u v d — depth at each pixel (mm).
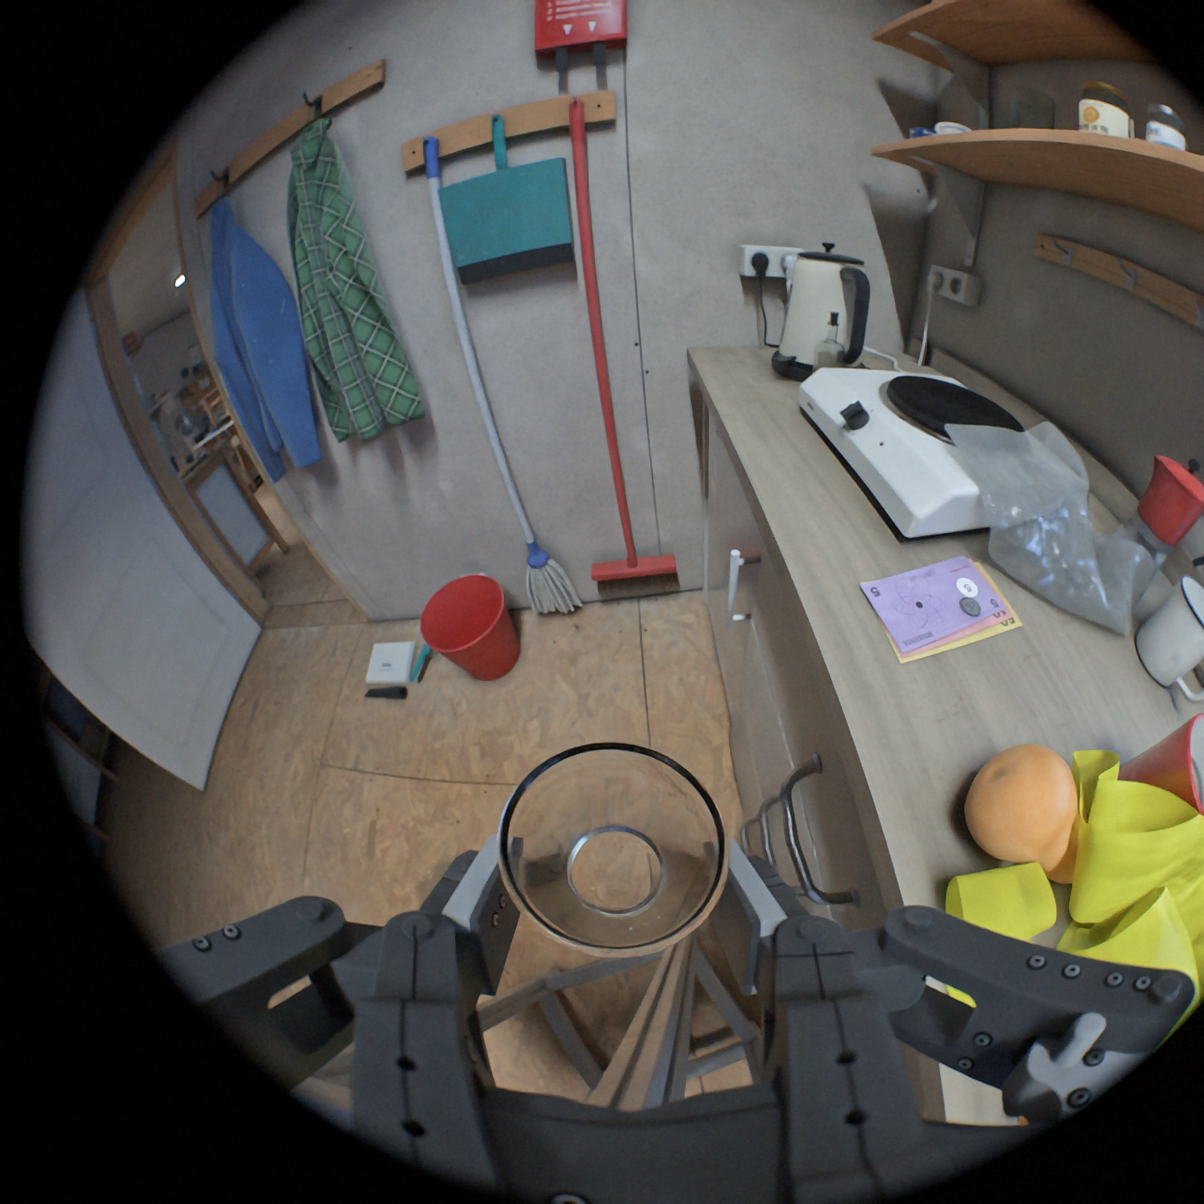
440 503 989
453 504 1001
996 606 270
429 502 979
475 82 297
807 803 342
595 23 239
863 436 378
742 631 745
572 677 1176
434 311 636
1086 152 120
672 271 688
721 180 555
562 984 461
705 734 1045
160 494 577
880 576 303
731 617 638
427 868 695
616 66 342
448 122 348
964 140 262
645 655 1237
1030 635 250
